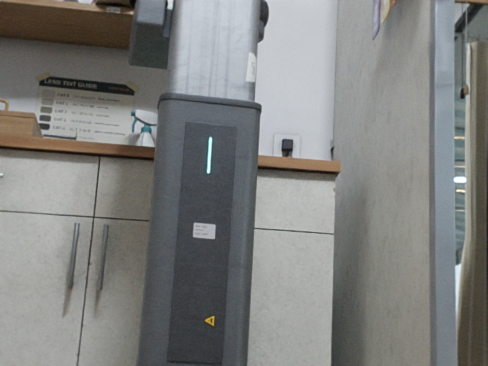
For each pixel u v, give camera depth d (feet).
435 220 5.933
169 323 6.290
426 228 6.207
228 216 6.556
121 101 9.886
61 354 7.519
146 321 6.296
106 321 7.625
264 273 7.869
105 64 9.985
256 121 6.818
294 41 10.293
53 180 7.896
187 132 6.666
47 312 7.596
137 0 7.043
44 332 7.551
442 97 6.168
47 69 9.901
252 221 6.620
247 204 6.618
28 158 7.925
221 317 6.359
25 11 9.293
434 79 6.207
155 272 6.374
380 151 7.724
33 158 7.930
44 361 7.491
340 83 9.840
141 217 7.889
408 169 6.786
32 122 8.249
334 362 8.968
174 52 6.891
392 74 7.532
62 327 7.576
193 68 6.863
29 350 7.502
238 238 6.535
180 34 6.919
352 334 8.253
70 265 7.580
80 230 7.804
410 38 7.057
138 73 9.998
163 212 6.488
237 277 6.460
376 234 7.626
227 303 6.399
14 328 7.536
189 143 6.646
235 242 6.523
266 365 7.664
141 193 7.945
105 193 7.912
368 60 8.513
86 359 7.528
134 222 7.871
